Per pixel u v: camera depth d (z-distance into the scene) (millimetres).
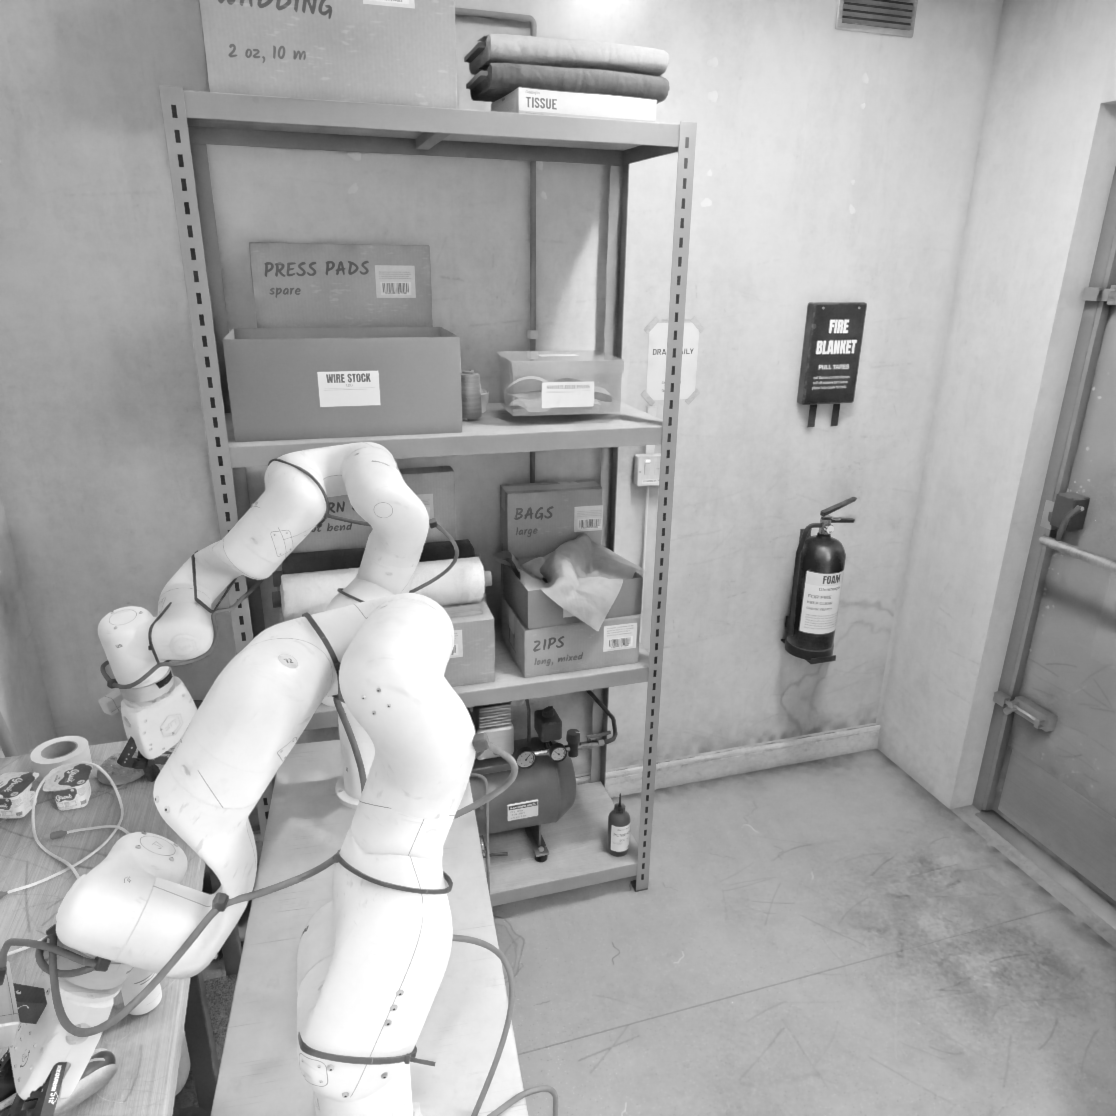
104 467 1953
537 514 2168
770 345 2373
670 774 2790
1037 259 2210
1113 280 2124
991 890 2370
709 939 2183
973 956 2143
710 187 2166
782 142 2184
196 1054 1236
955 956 2142
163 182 1799
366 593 1234
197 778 680
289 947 1125
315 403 1672
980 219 2379
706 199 2173
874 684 2948
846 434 2554
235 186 1842
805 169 2228
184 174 1439
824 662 2603
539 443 1805
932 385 2590
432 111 1525
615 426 1870
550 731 2213
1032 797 2537
